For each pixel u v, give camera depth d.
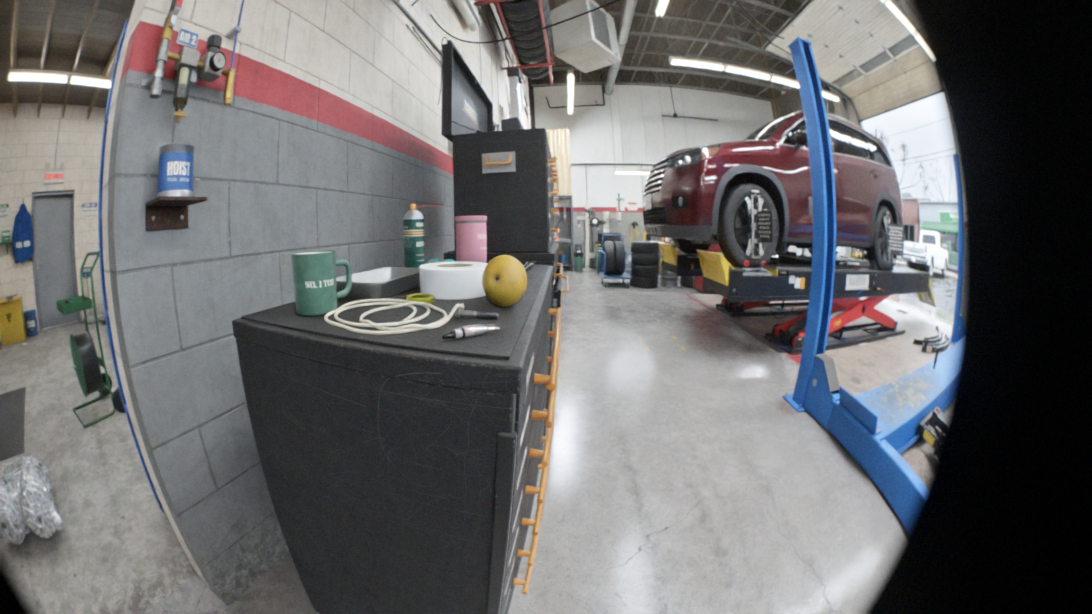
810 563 0.313
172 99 0.595
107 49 2.085
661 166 3.003
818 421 0.986
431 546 0.406
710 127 7.281
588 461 1.458
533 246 1.388
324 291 0.539
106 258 0.534
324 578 0.527
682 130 7.653
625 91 8.161
